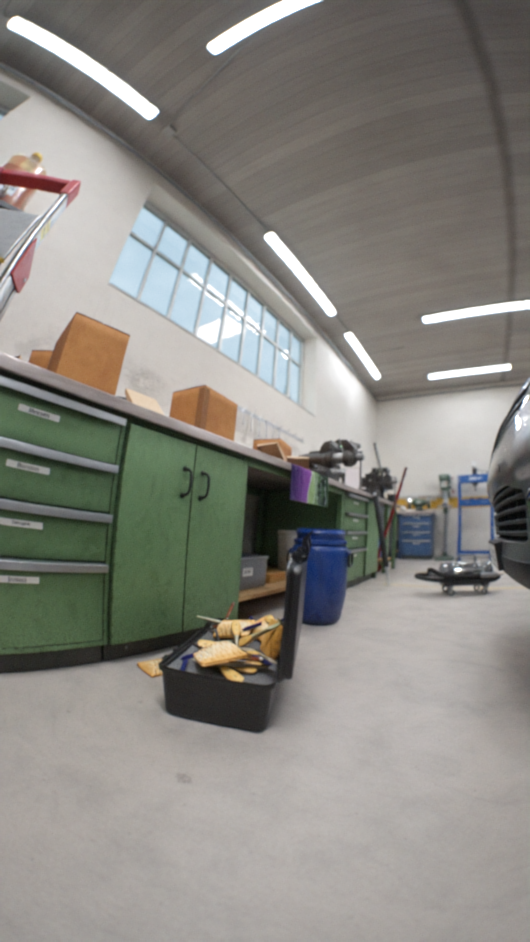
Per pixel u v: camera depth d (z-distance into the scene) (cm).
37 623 67.7
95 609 83.8
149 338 209.7
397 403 662.3
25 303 134.6
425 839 22.9
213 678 63.2
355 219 262.1
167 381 222.7
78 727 48.2
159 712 63.4
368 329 450.3
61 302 153.4
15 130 98.3
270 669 74.5
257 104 151.5
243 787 40.0
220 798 36.3
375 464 648.2
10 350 129.9
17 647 61.0
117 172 174.6
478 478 504.1
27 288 134.4
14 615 62.7
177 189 223.4
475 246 260.1
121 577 91.6
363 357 516.9
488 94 101.6
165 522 108.9
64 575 77.5
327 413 455.6
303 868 20.6
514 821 19.7
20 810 19.4
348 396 537.9
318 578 156.6
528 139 123.6
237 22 81.4
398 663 101.6
